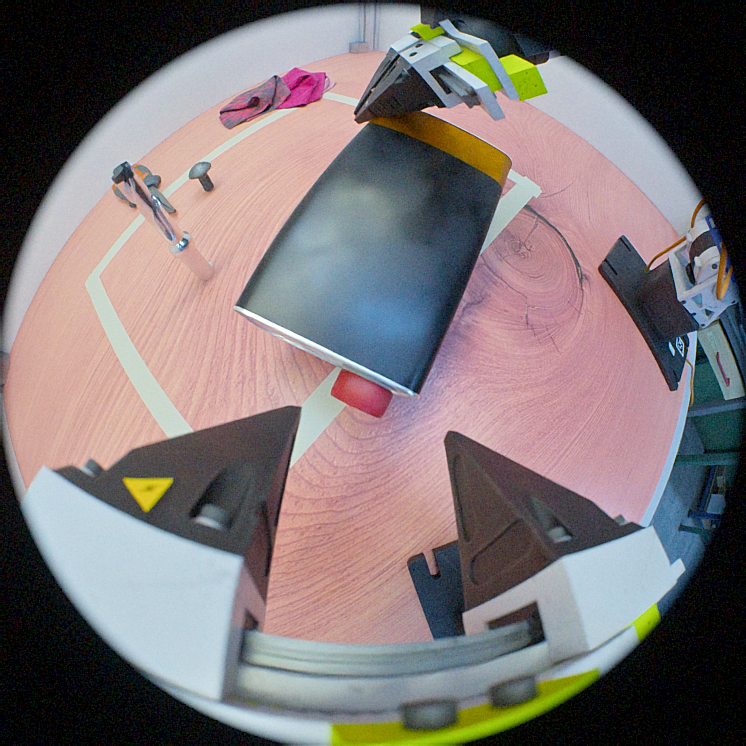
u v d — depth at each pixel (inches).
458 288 5.56
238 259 9.77
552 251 10.36
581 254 10.48
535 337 9.52
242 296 5.08
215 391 8.82
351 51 15.11
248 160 11.00
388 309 5.32
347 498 8.35
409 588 7.79
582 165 12.34
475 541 2.54
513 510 2.13
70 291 9.50
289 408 3.47
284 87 11.14
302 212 5.17
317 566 7.87
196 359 9.00
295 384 8.95
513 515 2.11
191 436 2.18
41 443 7.78
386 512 8.30
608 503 8.37
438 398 9.00
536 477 2.79
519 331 9.53
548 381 9.23
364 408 5.59
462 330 9.45
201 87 10.28
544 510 2.17
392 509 8.32
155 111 9.18
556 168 11.84
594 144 13.08
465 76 2.81
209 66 8.89
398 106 4.86
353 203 5.28
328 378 9.01
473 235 5.59
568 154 12.46
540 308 9.76
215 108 12.70
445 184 5.54
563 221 10.83
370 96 5.04
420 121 5.53
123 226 10.27
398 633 7.38
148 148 11.45
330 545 8.03
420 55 3.15
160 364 8.92
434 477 8.54
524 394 9.11
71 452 7.94
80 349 8.90
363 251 5.29
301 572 7.80
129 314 9.27
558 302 9.86
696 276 5.61
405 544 8.11
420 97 4.32
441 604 7.31
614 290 10.08
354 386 5.61
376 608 7.60
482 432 8.84
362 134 5.38
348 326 5.23
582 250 10.54
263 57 11.14
